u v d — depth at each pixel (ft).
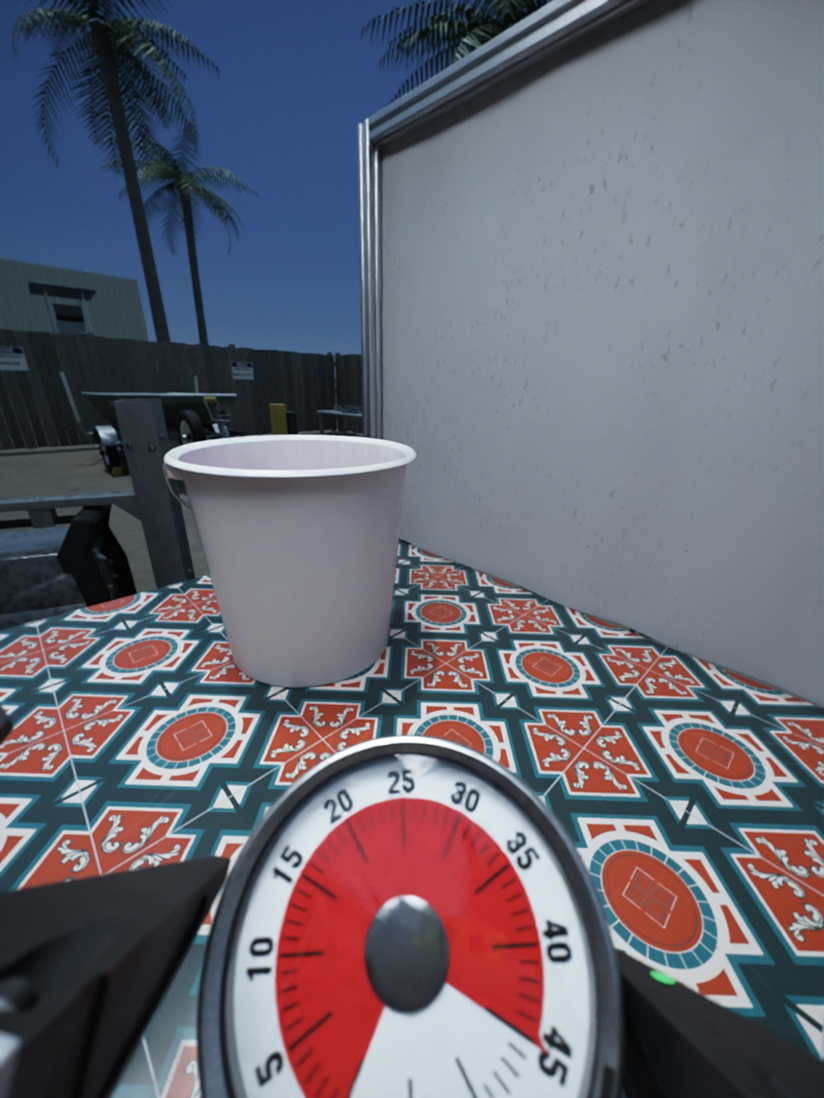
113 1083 0.203
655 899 0.988
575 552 2.185
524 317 2.074
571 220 1.821
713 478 1.693
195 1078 0.717
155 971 0.224
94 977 0.169
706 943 0.912
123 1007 0.195
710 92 1.418
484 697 1.613
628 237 1.690
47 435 22.976
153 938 0.212
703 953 0.896
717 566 1.751
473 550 2.706
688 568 1.837
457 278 2.301
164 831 1.106
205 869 0.296
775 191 1.380
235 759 1.321
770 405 1.510
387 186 2.468
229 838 1.093
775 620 1.666
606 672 1.775
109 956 0.183
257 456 1.929
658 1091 0.229
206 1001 0.257
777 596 1.639
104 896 0.232
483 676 1.729
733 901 0.989
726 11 1.348
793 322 1.418
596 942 0.261
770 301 1.450
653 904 0.979
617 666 1.816
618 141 1.635
